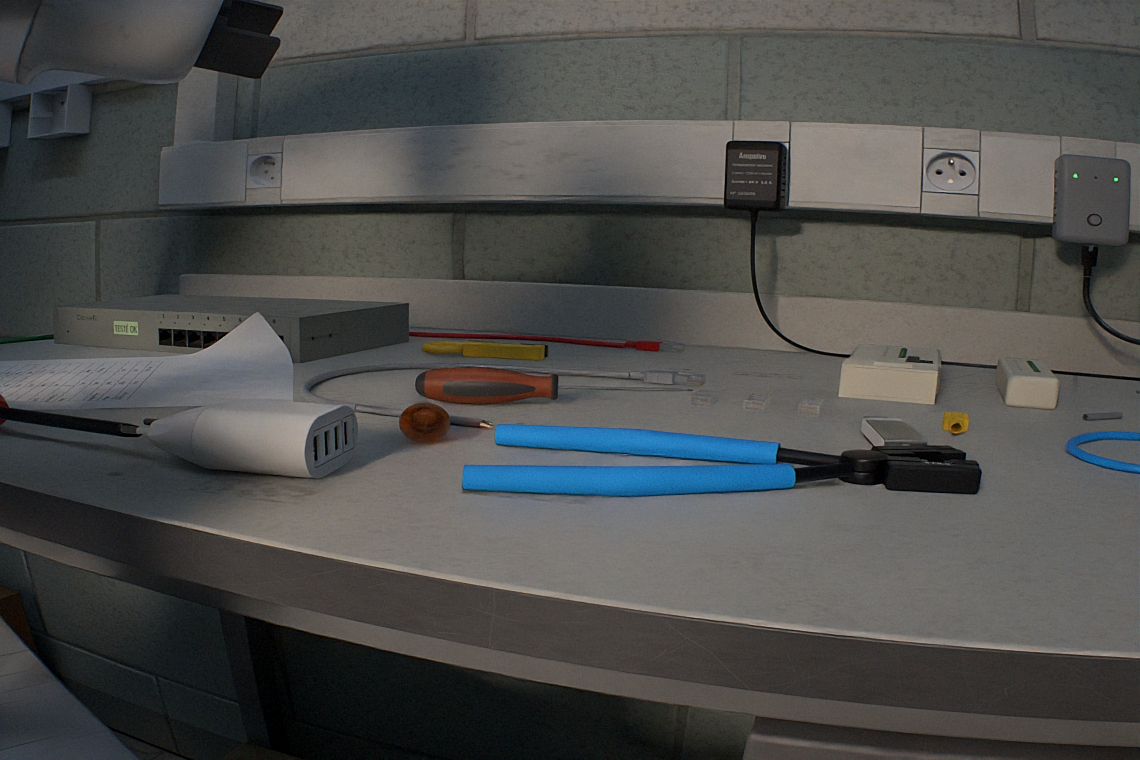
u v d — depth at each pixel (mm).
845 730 274
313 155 868
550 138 784
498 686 1010
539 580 260
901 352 634
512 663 307
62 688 329
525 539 296
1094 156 635
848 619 232
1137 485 362
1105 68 657
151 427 364
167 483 341
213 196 921
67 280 1102
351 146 851
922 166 689
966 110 711
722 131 733
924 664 217
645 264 841
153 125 999
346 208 936
